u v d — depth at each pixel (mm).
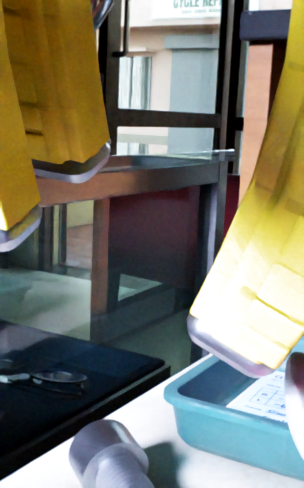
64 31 150
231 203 1209
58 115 164
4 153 143
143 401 408
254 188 110
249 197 112
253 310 124
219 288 127
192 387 369
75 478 319
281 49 491
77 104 162
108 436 296
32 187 154
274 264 115
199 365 386
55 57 154
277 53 485
